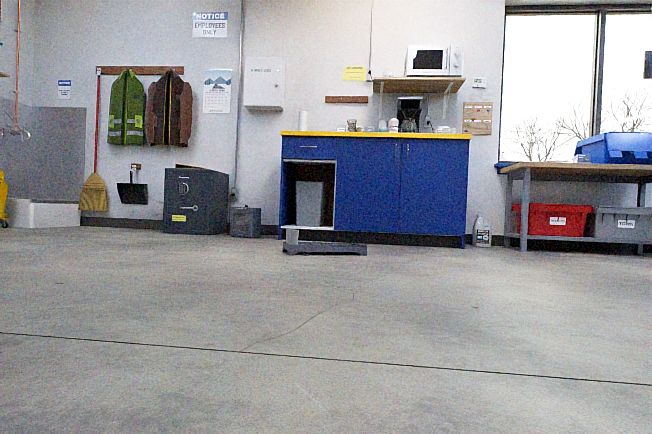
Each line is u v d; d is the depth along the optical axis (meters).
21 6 3.858
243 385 0.544
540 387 0.577
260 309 0.960
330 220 3.695
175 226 3.412
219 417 0.458
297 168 3.723
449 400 0.524
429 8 3.601
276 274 1.489
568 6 3.554
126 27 3.912
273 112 3.763
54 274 1.305
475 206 3.574
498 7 3.537
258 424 0.447
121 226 3.933
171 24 3.862
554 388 0.576
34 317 0.819
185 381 0.549
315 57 3.715
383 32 3.647
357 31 3.672
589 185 3.470
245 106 3.669
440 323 0.900
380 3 3.647
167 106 3.869
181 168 3.402
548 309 1.088
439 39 3.594
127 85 3.870
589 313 1.060
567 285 1.511
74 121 3.966
